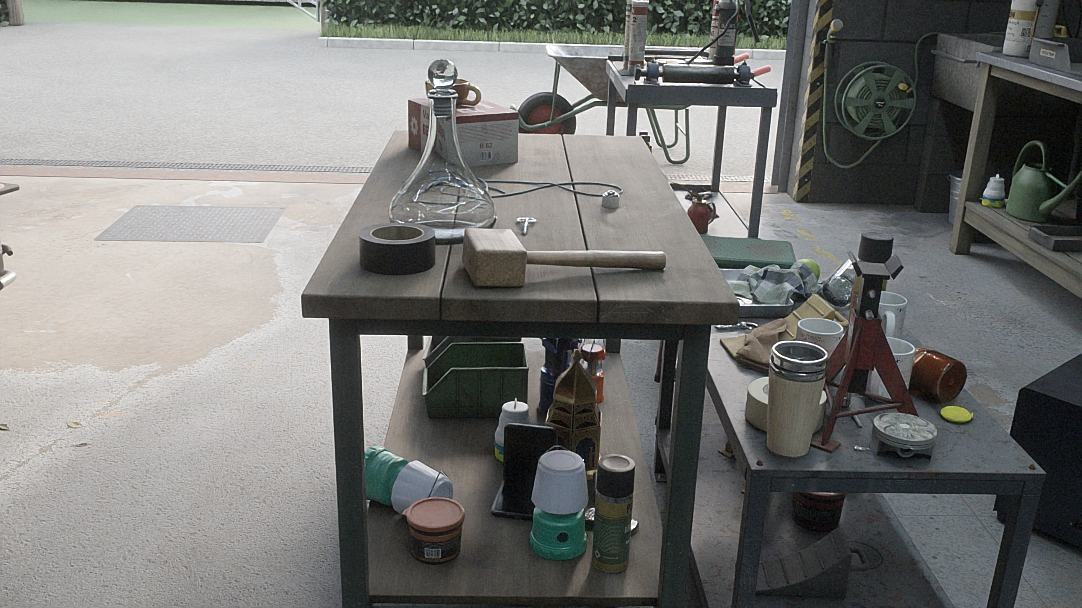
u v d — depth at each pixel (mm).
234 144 6074
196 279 3820
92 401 2851
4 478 2454
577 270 1552
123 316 3452
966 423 1729
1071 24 4650
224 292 3699
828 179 5132
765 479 1568
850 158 5097
